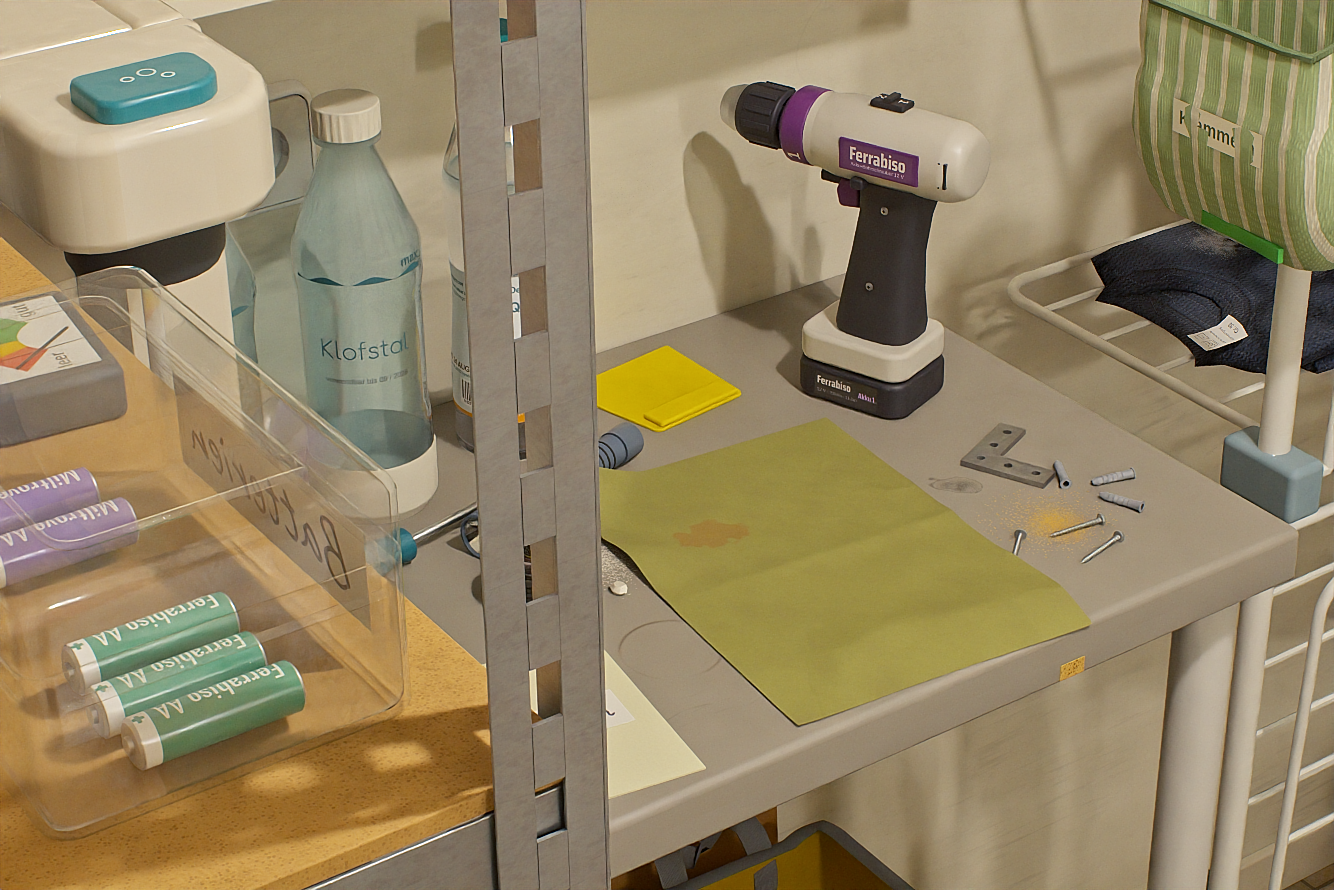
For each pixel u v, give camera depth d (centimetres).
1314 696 261.4
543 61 61.2
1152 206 217.9
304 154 167.5
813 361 182.3
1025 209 209.4
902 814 231.5
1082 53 205.9
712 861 215.3
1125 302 198.6
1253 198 160.7
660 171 186.4
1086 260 206.5
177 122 112.1
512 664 68.4
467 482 173.9
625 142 183.6
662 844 144.8
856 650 155.0
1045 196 210.1
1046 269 204.5
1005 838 241.6
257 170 115.8
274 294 172.0
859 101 174.3
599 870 73.4
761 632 157.8
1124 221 216.7
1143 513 169.3
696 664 155.1
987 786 236.9
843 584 162.3
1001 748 235.8
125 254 115.9
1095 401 223.8
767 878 210.5
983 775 235.9
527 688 69.0
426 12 169.9
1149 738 248.2
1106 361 222.5
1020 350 215.8
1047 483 172.6
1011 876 244.5
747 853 209.5
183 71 114.0
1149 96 165.0
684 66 183.8
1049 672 158.4
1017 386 184.4
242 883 67.1
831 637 156.6
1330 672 261.3
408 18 169.3
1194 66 161.2
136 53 118.7
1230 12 166.2
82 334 89.5
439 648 76.2
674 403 181.6
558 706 73.1
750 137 179.1
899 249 175.8
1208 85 160.8
